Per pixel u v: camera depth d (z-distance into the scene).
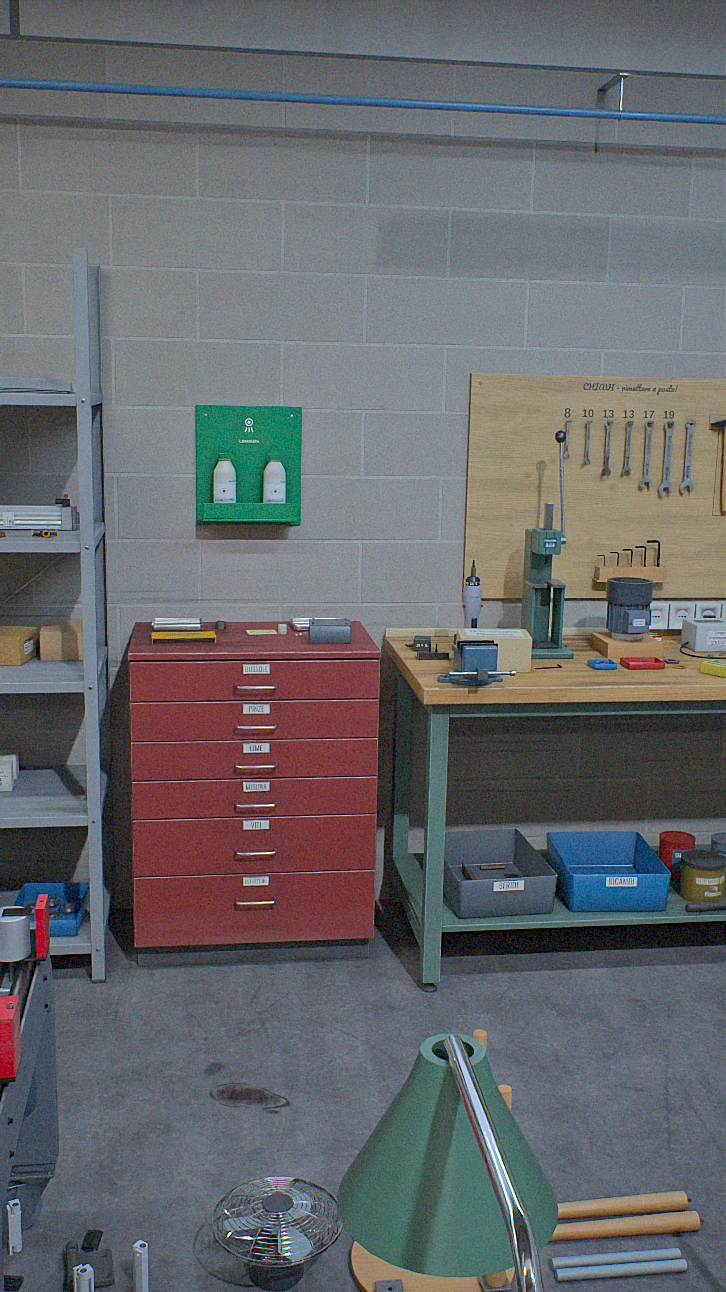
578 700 3.382
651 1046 3.296
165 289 3.703
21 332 3.673
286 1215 2.410
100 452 3.753
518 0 3.669
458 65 3.684
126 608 3.883
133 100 3.584
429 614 4.020
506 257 3.818
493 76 3.704
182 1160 2.774
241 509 3.769
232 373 3.779
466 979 3.646
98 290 3.657
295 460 3.849
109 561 3.846
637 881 3.673
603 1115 2.979
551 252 3.834
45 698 3.907
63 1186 2.676
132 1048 3.233
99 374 3.706
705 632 3.835
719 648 3.852
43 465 3.760
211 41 3.579
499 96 3.718
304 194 3.701
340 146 3.686
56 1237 2.517
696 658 3.759
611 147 3.793
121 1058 3.184
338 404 3.842
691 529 4.061
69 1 3.508
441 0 3.640
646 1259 2.470
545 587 3.710
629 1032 3.366
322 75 3.639
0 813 3.477
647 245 3.869
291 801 3.583
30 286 3.650
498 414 3.897
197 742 3.509
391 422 3.875
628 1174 2.758
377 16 3.626
